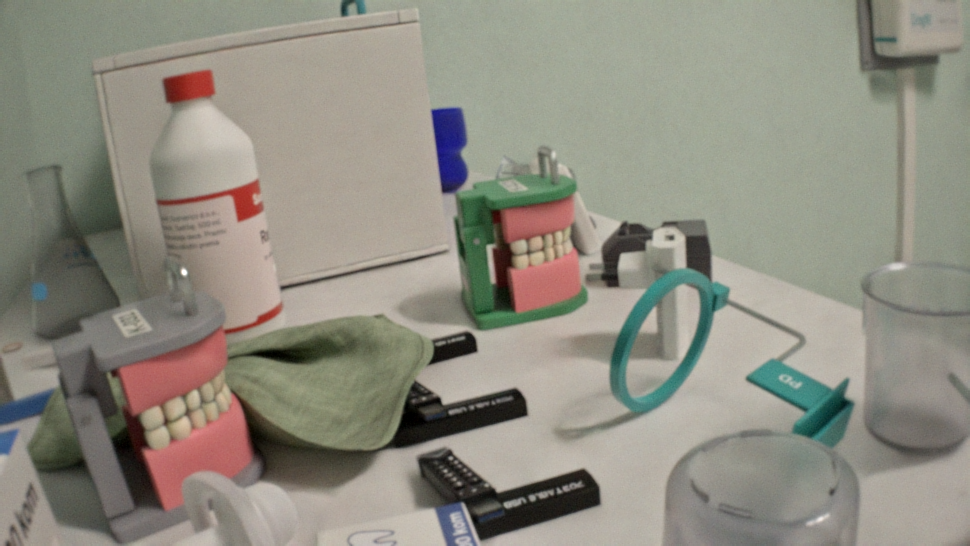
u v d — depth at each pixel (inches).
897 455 11.34
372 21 23.46
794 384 11.69
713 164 53.82
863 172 60.24
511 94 46.77
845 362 14.85
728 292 14.39
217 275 19.01
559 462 12.87
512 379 16.28
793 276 59.52
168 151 18.21
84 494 13.05
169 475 11.87
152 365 11.49
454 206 33.73
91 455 11.31
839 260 61.34
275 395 15.56
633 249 20.64
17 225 30.32
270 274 20.23
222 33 39.51
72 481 13.54
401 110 24.51
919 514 9.78
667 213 53.23
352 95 23.79
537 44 46.63
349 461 13.67
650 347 16.98
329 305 22.50
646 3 48.82
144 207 22.11
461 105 45.72
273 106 22.93
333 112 23.69
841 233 60.71
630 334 12.69
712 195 54.41
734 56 52.45
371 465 13.46
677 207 53.44
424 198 25.51
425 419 13.51
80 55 36.79
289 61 22.79
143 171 21.85
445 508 9.33
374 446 12.97
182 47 21.45
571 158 49.35
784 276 59.11
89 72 37.20
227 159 18.61
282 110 23.07
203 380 12.34
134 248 22.28
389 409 14.39
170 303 13.22
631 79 49.69
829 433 11.39
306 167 23.77
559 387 15.65
